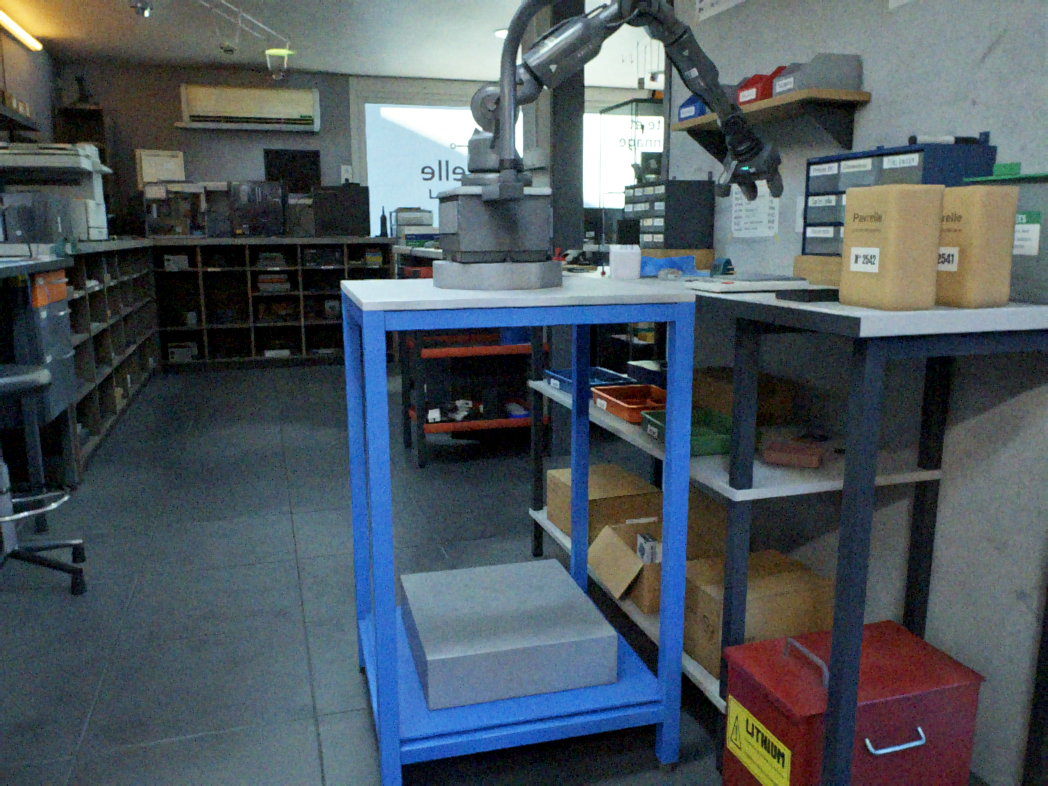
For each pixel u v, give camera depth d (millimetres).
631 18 1441
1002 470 1450
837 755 1218
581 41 1455
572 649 1545
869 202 1124
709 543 1973
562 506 2368
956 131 1500
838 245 1726
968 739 1369
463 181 1512
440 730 1436
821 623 1647
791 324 1204
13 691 1841
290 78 6467
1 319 2718
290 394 5242
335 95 6584
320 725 1714
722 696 1525
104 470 3572
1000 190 1108
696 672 1622
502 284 1462
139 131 6231
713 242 2330
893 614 1732
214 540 2752
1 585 2401
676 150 2500
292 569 2512
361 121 6696
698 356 2450
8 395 2179
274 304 6397
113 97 6140
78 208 3738
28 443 2774
